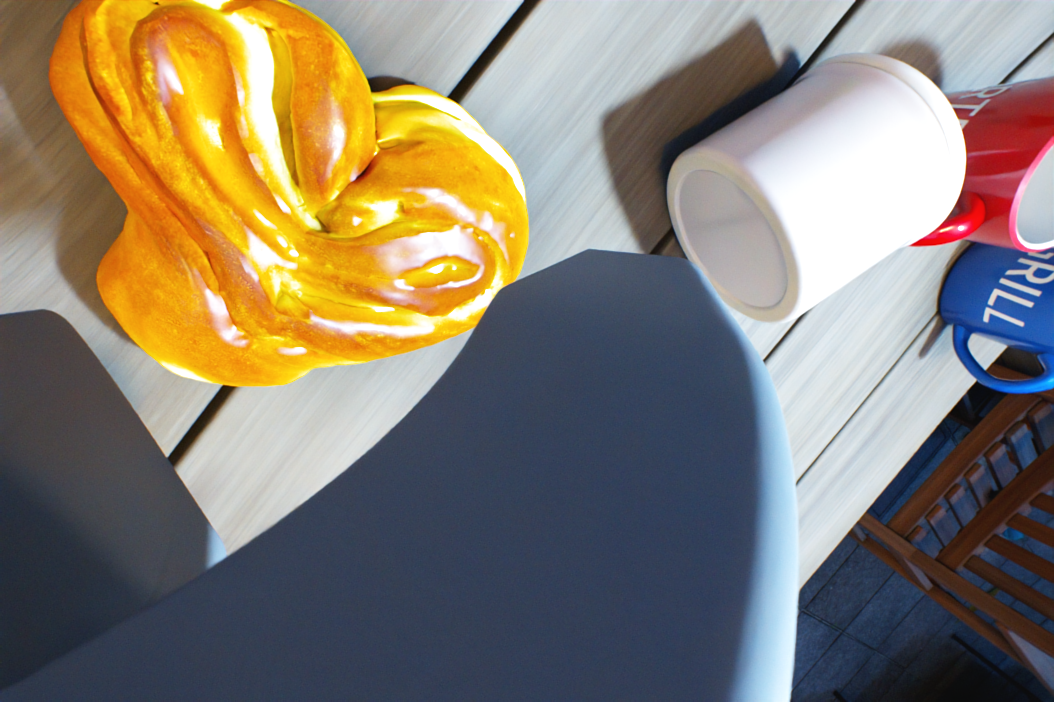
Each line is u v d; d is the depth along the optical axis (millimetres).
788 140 227
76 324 207
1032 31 365
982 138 283
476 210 204
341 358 215
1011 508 1385
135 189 171
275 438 256
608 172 276
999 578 1323
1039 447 1612
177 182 168
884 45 320
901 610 2779
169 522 99
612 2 244
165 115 163
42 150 187
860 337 421
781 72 297
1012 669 3744
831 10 295
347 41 208
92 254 201
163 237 173
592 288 61
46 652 76
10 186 188
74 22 173
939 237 287
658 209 297
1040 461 1413
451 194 196
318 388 256
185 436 256
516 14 244
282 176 180
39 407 77
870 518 1559
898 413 491
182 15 157
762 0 275
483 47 230
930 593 1735
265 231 182
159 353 194
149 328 187
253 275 181
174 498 103
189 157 167
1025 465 1597
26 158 187
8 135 184
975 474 1493
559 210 273
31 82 182
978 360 517
